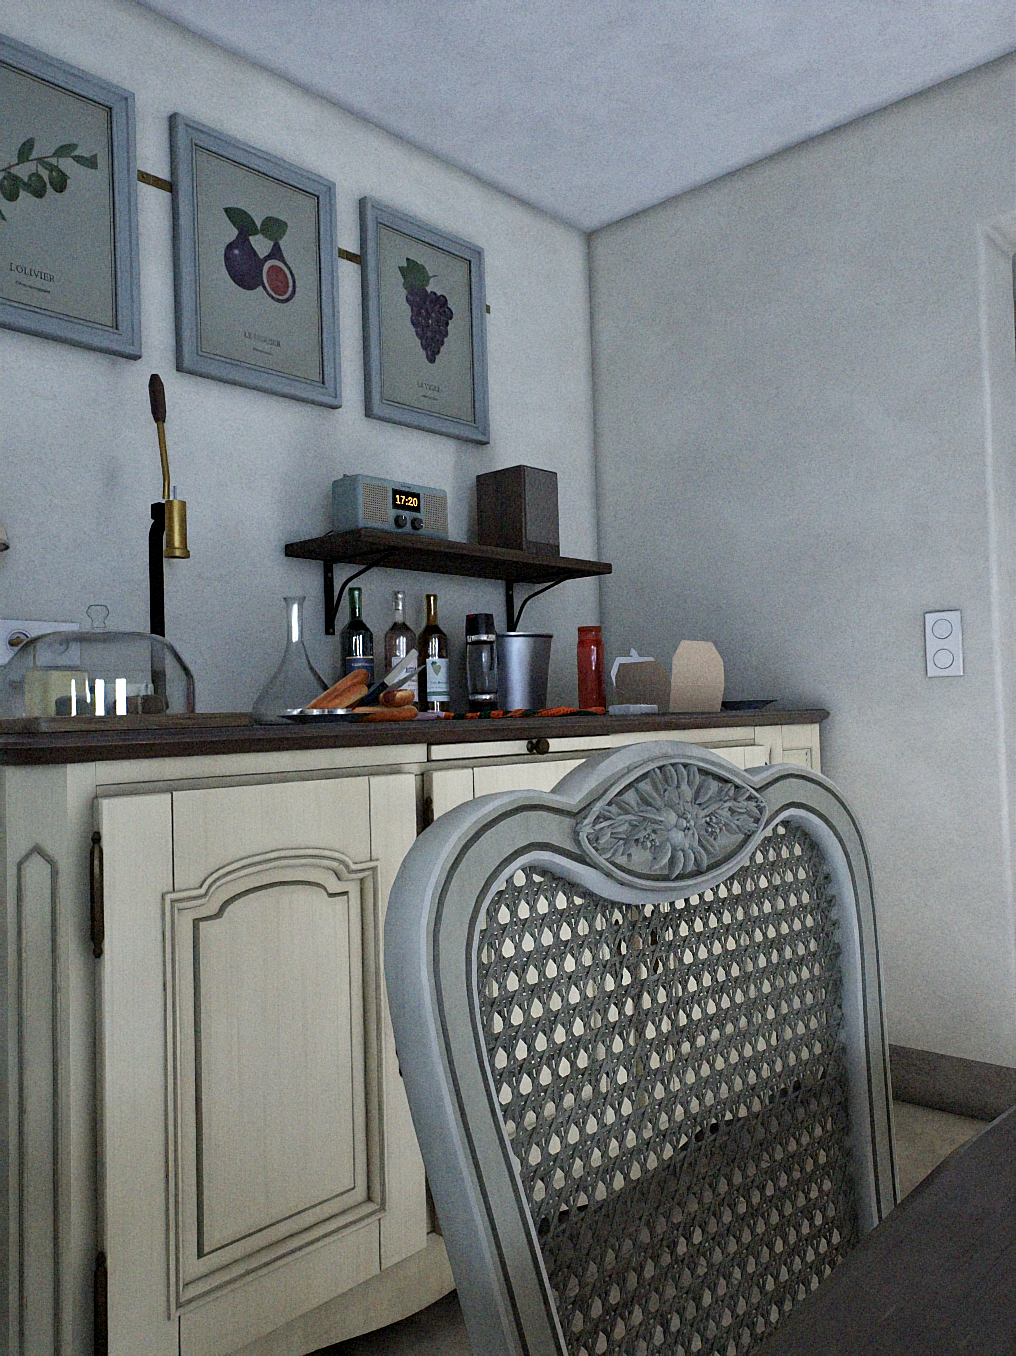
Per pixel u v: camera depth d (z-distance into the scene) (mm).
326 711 1701
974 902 2485
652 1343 542
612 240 3204
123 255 2116
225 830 1404
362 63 2401
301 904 1492
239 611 2297
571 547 3145
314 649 2439
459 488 2810
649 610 3107
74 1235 1261
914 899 2579
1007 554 2520
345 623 2508
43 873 1271
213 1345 1361
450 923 475
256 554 2335
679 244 3043
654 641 3094
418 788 1690
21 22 2012
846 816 756
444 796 1699
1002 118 2454
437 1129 457
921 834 2568
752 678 2877
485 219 2932
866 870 759
